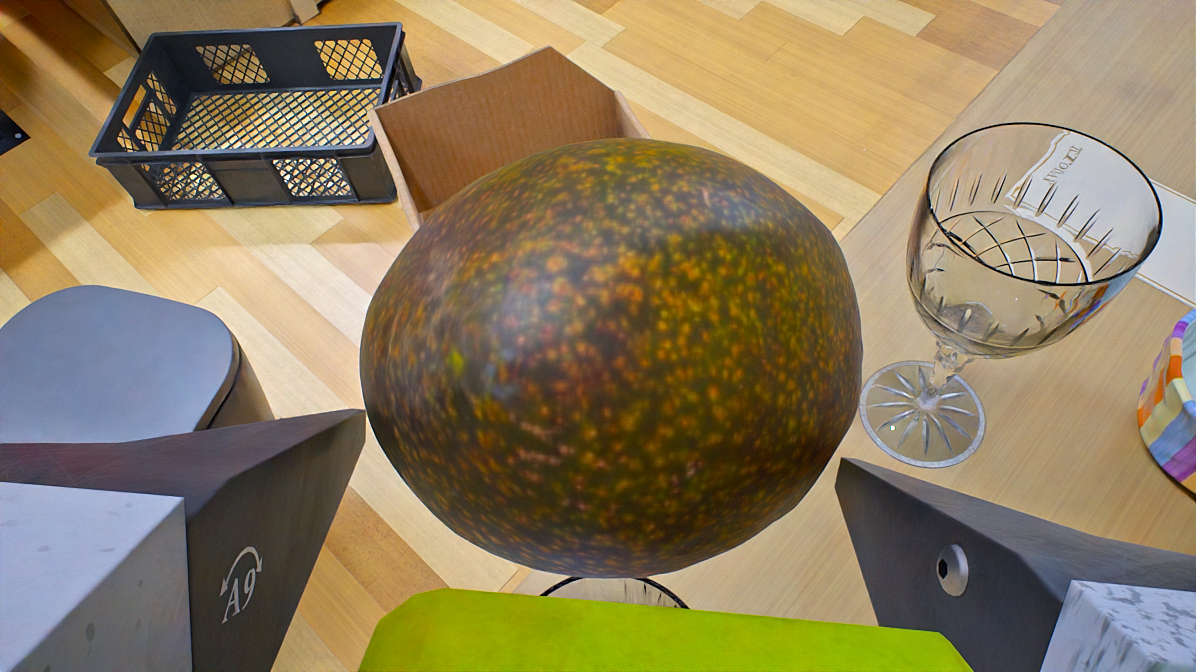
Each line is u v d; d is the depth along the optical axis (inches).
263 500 3.53
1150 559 3.47
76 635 2.24
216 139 75.00
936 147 20.87
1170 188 19.45
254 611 3.58
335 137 73.86
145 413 39.99
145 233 69.53
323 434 4.33
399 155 62.16
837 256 5.02
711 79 74.09
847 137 68.70
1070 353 17.35
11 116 79.45
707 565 15.55
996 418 16.69
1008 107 21.41
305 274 65.58
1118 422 16.43
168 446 3.58
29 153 76.31
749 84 73.29
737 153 68.80
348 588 51.25
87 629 2.29
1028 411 16.72
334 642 49.52
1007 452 16.28
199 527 2.92
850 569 15.29
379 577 51.46
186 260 67.47
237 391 41.88
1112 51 22.19
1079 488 15.77
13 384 41.62
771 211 4.45
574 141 68.49
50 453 3.25
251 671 3.63
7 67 83.75
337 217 68.70
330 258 66.28
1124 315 17.74
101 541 2.50
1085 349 17.38
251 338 62.54
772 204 4.55
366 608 50.47
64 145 76.53
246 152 64.15
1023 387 17.02
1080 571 3.23
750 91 72.78
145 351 42.05
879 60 73.50
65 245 69.52
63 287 66.97
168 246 68.49
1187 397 14.12
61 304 44.25
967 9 76.20
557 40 78.99
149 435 39.29
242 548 3.35
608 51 77.45
